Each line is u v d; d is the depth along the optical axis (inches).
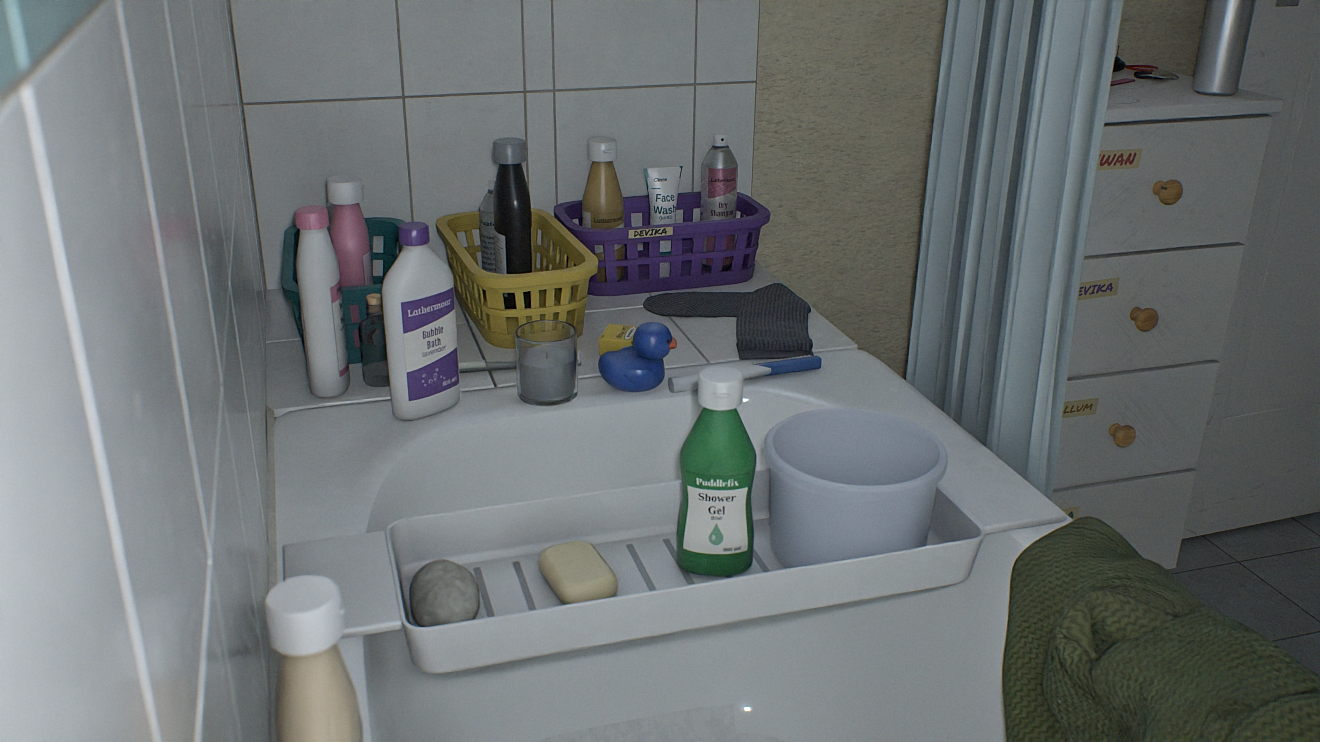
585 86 63.92
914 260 74.54
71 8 13.52
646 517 43.90
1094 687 35.57
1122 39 72.73
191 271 24.15
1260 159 64.05
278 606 23.42
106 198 14.58
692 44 64.73
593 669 52.92
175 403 19.12
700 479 39.84
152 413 16.43
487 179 64.33
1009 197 46.01
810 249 72.09
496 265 59.59
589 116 64.61
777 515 41.62
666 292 63.49
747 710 54.02
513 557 42.40
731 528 40.55
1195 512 81.09
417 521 41.35
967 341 50.12
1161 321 66.42
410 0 59.64
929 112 70.84
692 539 40.83
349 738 24.37
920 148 71.60
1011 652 38.81
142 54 19.95
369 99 60.97
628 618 37.58
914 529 40.42
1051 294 43.59
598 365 51.62
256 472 38.10
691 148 67.03
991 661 43.20
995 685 43.09
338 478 44.44
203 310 25.84
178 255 22.03
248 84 58.96
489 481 49.85
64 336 11.24
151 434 16.11
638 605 37.42
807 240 71.79
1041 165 43.84
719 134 63.68
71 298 11.77
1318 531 83.78
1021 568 39.68
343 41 59.47
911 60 69.19
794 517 40.64
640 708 53.30
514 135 63.82
